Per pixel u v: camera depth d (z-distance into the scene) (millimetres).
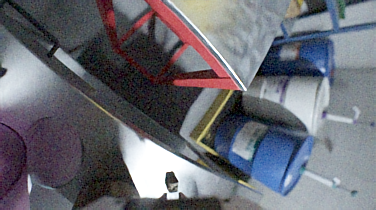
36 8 593
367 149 526
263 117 1137
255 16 229
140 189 212
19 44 107
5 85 105
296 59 989
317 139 893
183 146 1002
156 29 1025
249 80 239
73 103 154
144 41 1003
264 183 730
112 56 921
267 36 252
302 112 747
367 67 726
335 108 876
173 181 226
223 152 1117
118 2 858
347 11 591
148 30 1001
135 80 1023
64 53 592
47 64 132
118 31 906
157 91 1110
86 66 850
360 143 582
